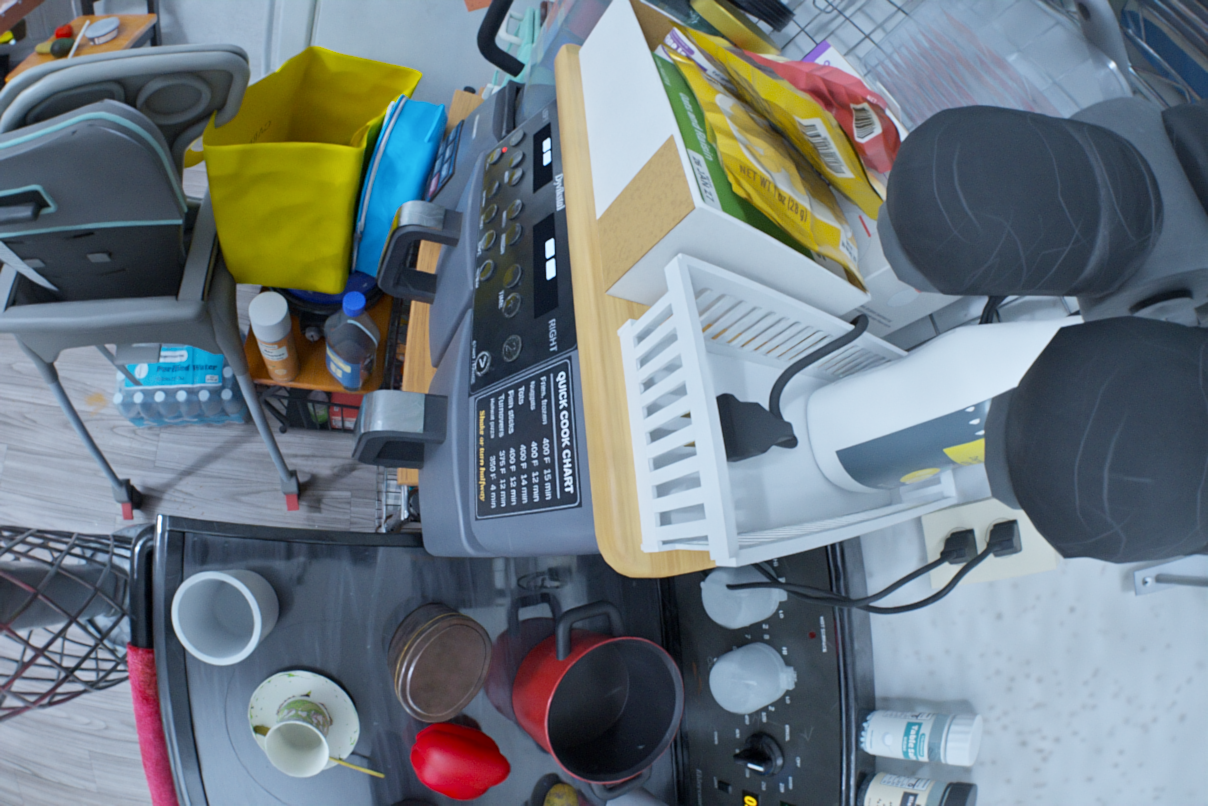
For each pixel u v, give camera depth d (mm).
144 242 361
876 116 165
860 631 325
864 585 349
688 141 176
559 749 378
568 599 473
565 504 210
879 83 197
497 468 250
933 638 300
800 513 209
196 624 232
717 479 122
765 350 221
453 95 694
